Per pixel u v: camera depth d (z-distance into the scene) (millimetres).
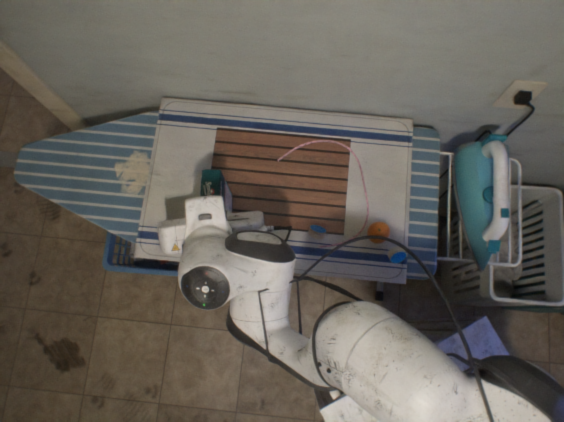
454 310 1938
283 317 759
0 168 2093
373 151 1144
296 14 830
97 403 1866
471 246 1098
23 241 2017
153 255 1089
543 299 1494
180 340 1919
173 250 864
